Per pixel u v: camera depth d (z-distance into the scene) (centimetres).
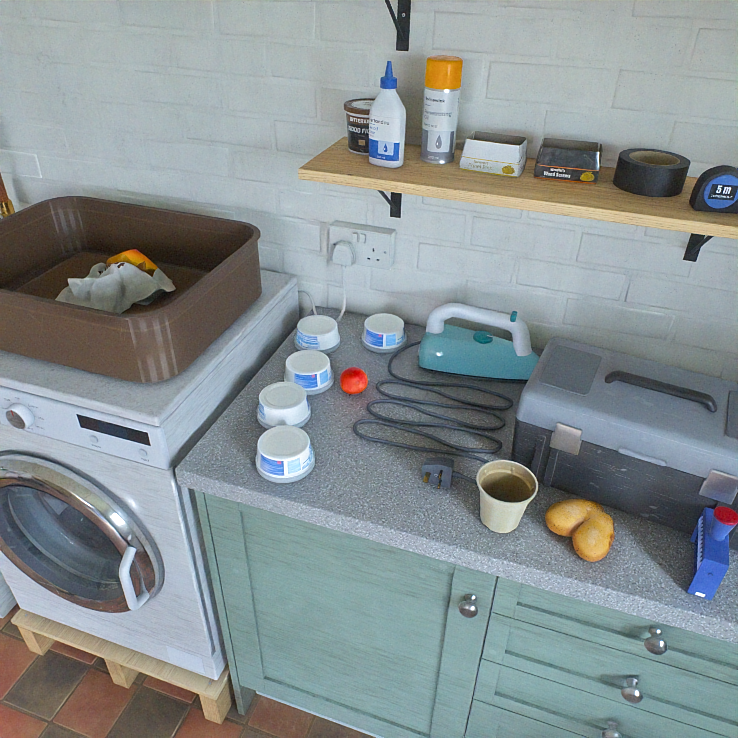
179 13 130.4
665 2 103.4
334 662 137.1
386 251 140.0
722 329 129.2
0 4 142.6
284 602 130.7
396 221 139.8
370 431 119.5
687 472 94.2
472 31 114.8
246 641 143.0
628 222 101.0
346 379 126.3
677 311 130.5
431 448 115.0
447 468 105.3
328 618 128.6
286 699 152.0
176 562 131.0
